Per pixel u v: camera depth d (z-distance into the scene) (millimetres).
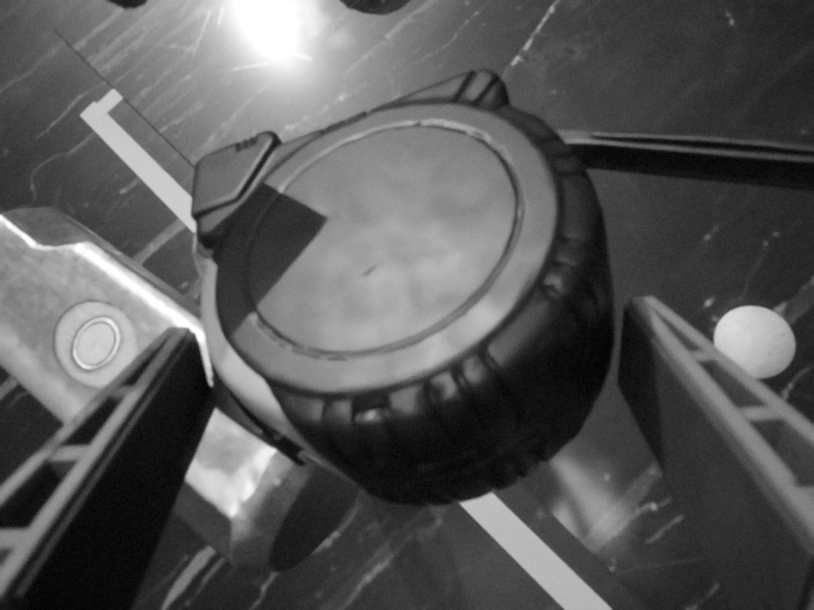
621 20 467
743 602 68
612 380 379
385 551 376
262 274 99
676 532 343
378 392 80
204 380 108
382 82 496
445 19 505
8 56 620
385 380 80
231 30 555
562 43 471
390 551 376
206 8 573
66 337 158
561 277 81
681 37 450
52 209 191
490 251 86
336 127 114
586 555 351
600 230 88
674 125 427
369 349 84
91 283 162
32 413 467
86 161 544
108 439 77
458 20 501
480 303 82
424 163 100
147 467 84
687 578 334
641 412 99
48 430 458
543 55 471
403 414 79
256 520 134
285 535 140
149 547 83
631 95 443
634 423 367
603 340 95
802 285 372
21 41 623
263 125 509
